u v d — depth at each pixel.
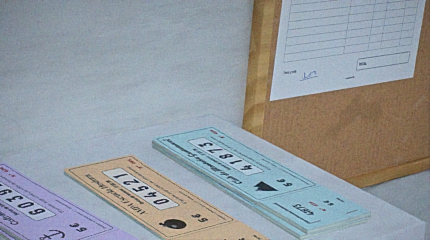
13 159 1.095
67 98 1.123
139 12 1.142
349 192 1.086
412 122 1.427
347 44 1.315
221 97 1.241
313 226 0.997
